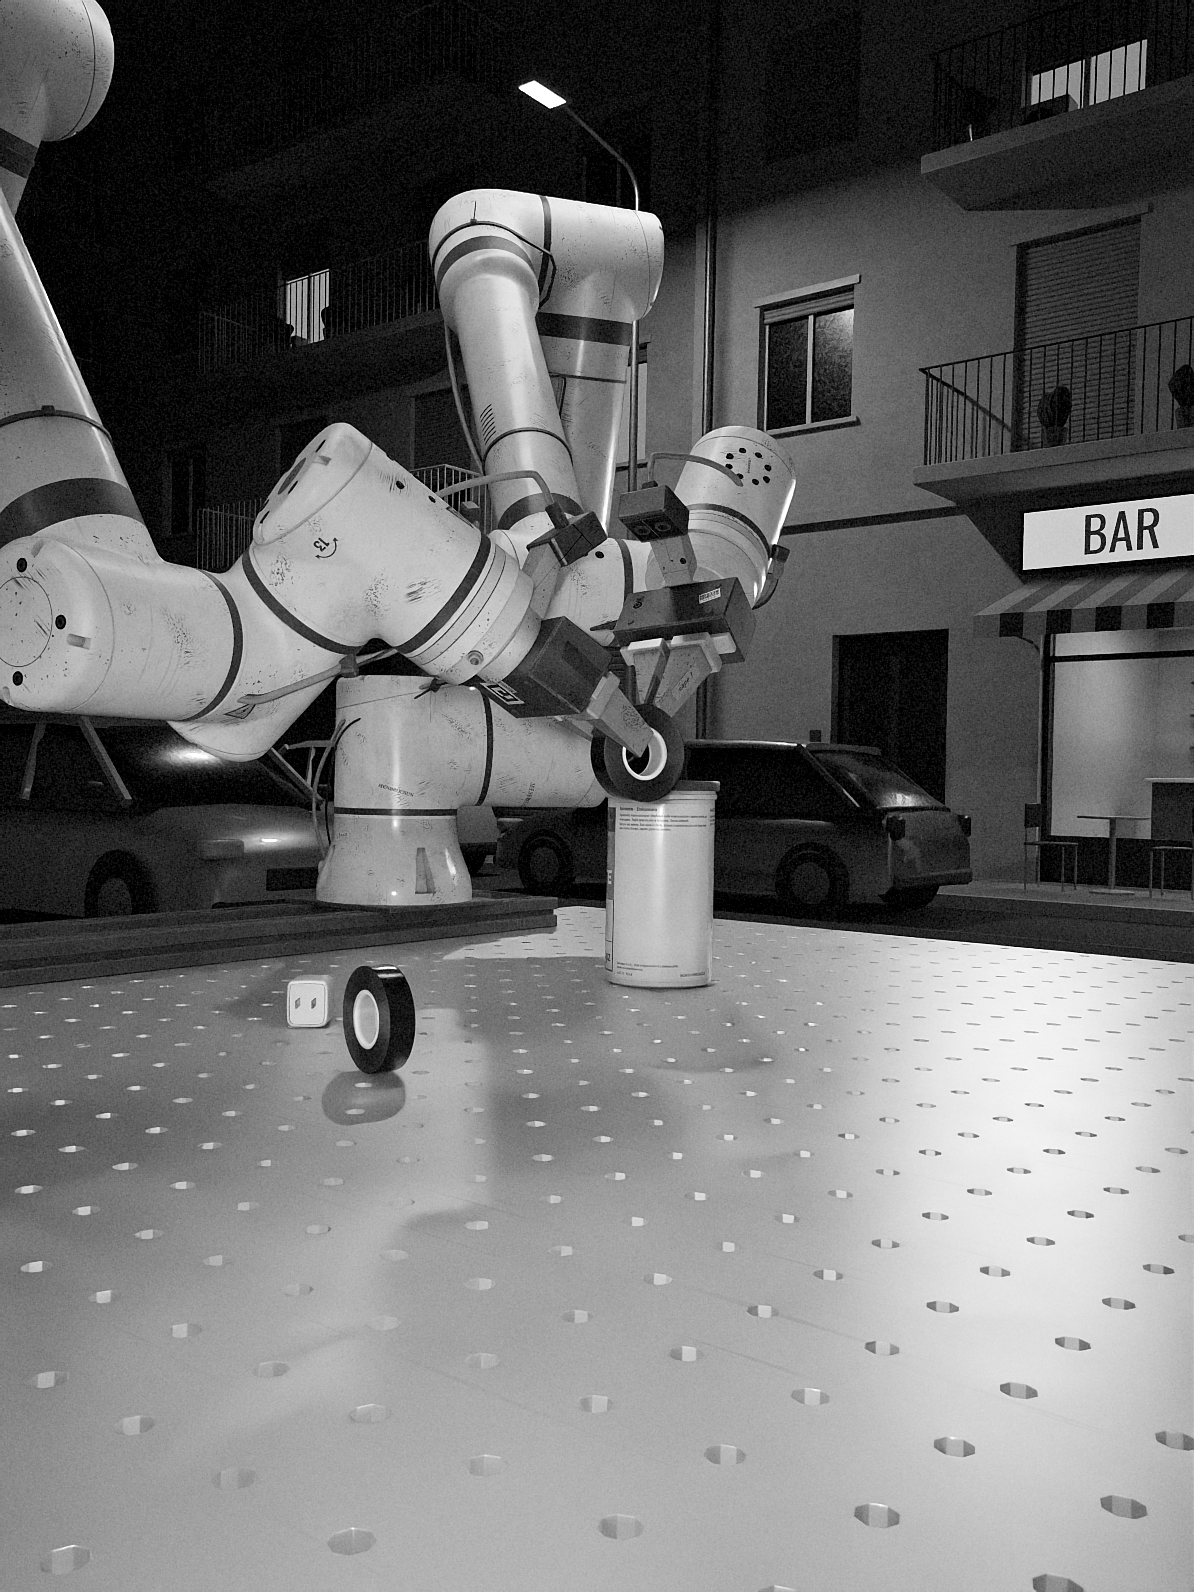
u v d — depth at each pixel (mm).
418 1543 362
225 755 938
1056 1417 442
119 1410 435
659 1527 372
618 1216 633
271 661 890
